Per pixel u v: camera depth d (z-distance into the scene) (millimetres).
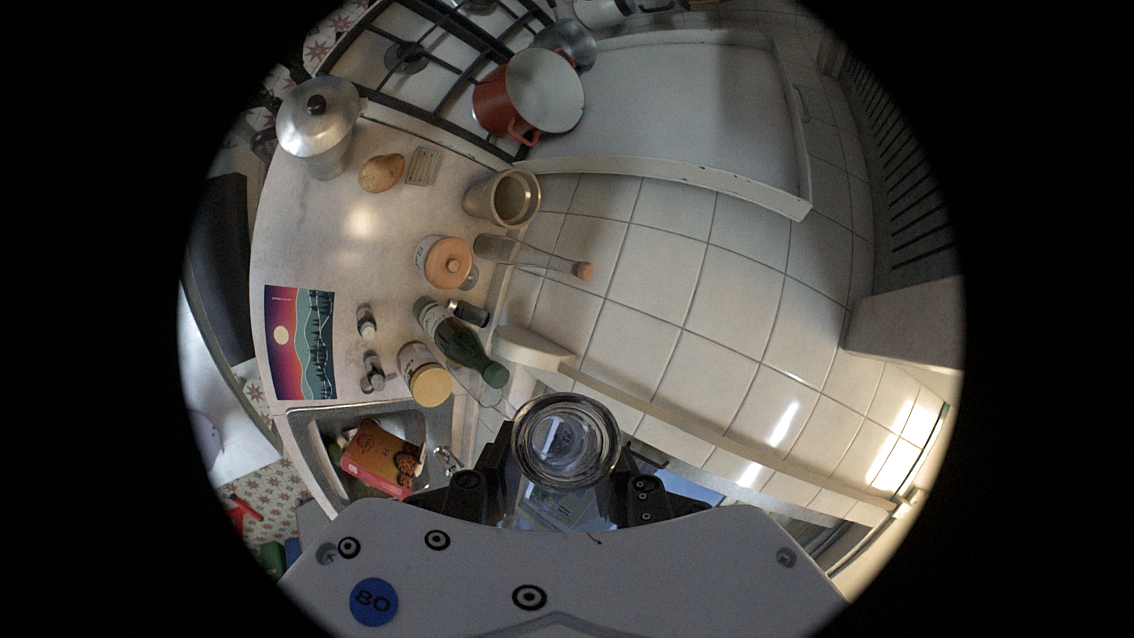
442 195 371
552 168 397
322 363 249
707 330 329
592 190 444
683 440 337
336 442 375
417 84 181
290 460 420
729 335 308
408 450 512
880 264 103
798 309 237
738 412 289
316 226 176
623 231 408
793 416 228
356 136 158
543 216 513
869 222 114
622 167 317
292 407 178
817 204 190
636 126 313
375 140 193
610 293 422
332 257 227
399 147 241
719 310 318
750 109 185
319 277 214
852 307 161
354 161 183
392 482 351
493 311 558
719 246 315
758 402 271
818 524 142
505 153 413
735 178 204
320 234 189
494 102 252
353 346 312
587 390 441
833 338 192
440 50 151
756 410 271
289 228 128
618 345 411
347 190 201
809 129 149
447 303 483
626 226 405
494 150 394
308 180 124
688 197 338
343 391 300
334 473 275
